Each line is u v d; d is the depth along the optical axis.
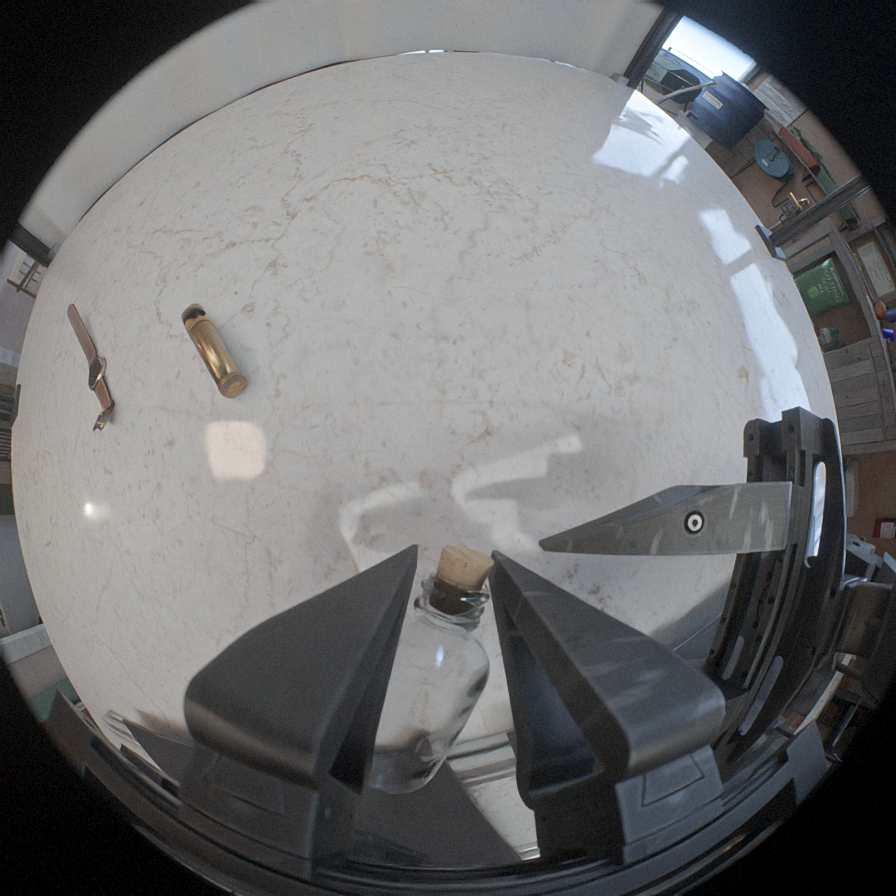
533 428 0.196
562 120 0.225
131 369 0.170
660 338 0.210
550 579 0.192
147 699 0.148
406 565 0.080
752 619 0.085
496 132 0.213
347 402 0.187
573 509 0.195
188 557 0.170
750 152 0.802
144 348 0.173
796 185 0.594
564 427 0.198
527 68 0.238
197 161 0.182
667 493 0.096
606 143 0.227
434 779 0.141
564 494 0.195
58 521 0.146
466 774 0.149
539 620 0.059
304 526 0.180
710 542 0.065
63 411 0.155
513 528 0.191
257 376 0.182
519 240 0.204
